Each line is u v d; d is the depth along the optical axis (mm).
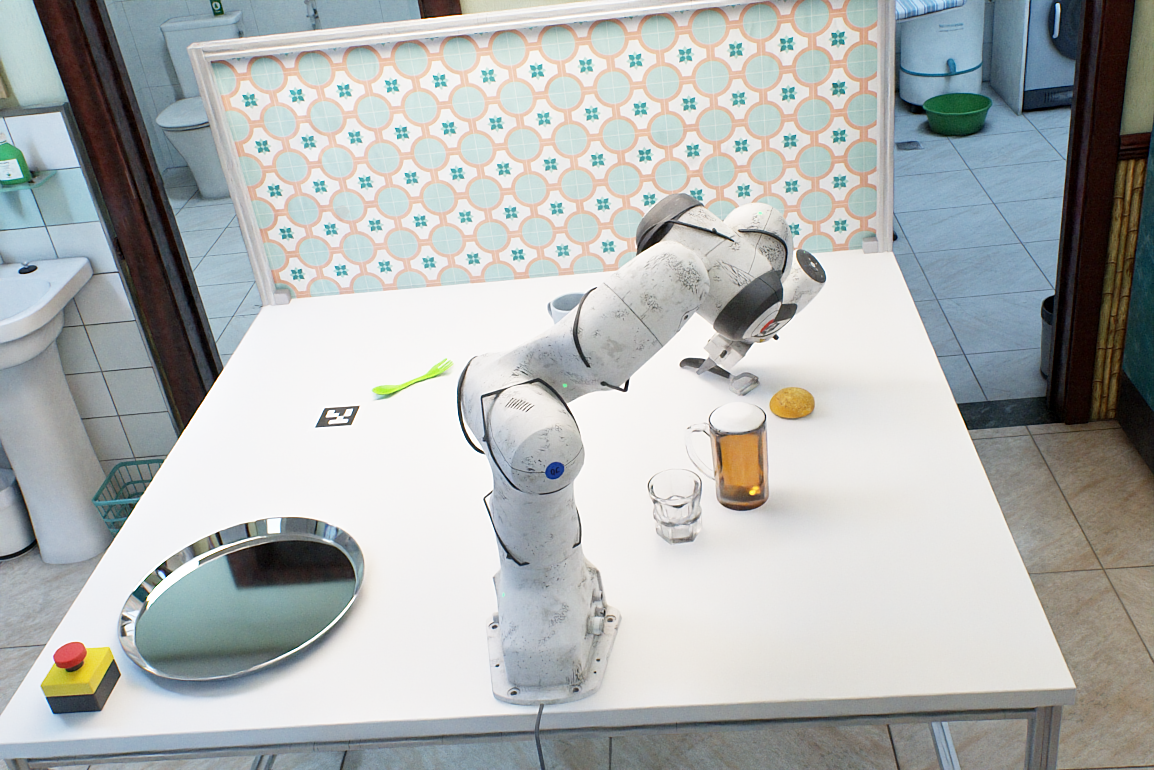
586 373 1430
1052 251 4407
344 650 1638
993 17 6030
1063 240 3248
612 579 1699
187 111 5840
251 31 6182
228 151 2477
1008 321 3996
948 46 5641
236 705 1571
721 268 1489
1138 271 3111
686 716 1483
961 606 1568
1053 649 1484
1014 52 5660
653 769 2525
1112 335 3296
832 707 1463
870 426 1959
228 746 1574
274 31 6178
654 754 2560
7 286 3171
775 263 1586
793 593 1628
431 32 2331
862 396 2041
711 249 1495
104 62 3043
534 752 2605
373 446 2090
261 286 2635
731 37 2336
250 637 1684
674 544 1751
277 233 2600
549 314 2380
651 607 1638
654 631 1595
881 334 2220
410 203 2548
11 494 3414
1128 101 2968
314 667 1616
